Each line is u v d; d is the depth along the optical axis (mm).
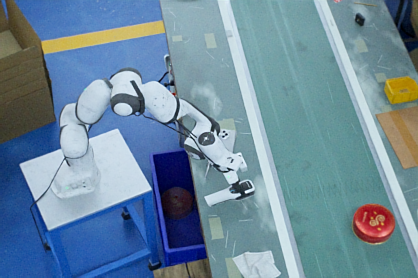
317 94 3594
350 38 3829
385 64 3716
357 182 3275
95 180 3217
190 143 2977
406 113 3512
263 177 3282
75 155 2924
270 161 3346
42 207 3163
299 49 3783
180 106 2870
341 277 2986
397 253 3056
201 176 3281
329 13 3945
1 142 4324
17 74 3972
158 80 4655
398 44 3804
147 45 4846
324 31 3867
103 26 4953
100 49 4819
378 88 3615
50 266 3840
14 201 4086
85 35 4898
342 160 3349
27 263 3850
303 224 3138
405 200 3212
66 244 3922
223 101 3554
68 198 3192
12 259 3864
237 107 3532
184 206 3989
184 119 3483
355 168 3322
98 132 4392
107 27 4948
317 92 3602
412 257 3049
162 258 3875
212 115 3500
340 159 3352
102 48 4825
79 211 3152
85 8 5061
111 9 5057
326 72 3685
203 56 3739
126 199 3196
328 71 3690
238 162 2981
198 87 3609
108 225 3996
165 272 3292
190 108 2924
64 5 5078
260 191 3234
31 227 3984
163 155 3828
